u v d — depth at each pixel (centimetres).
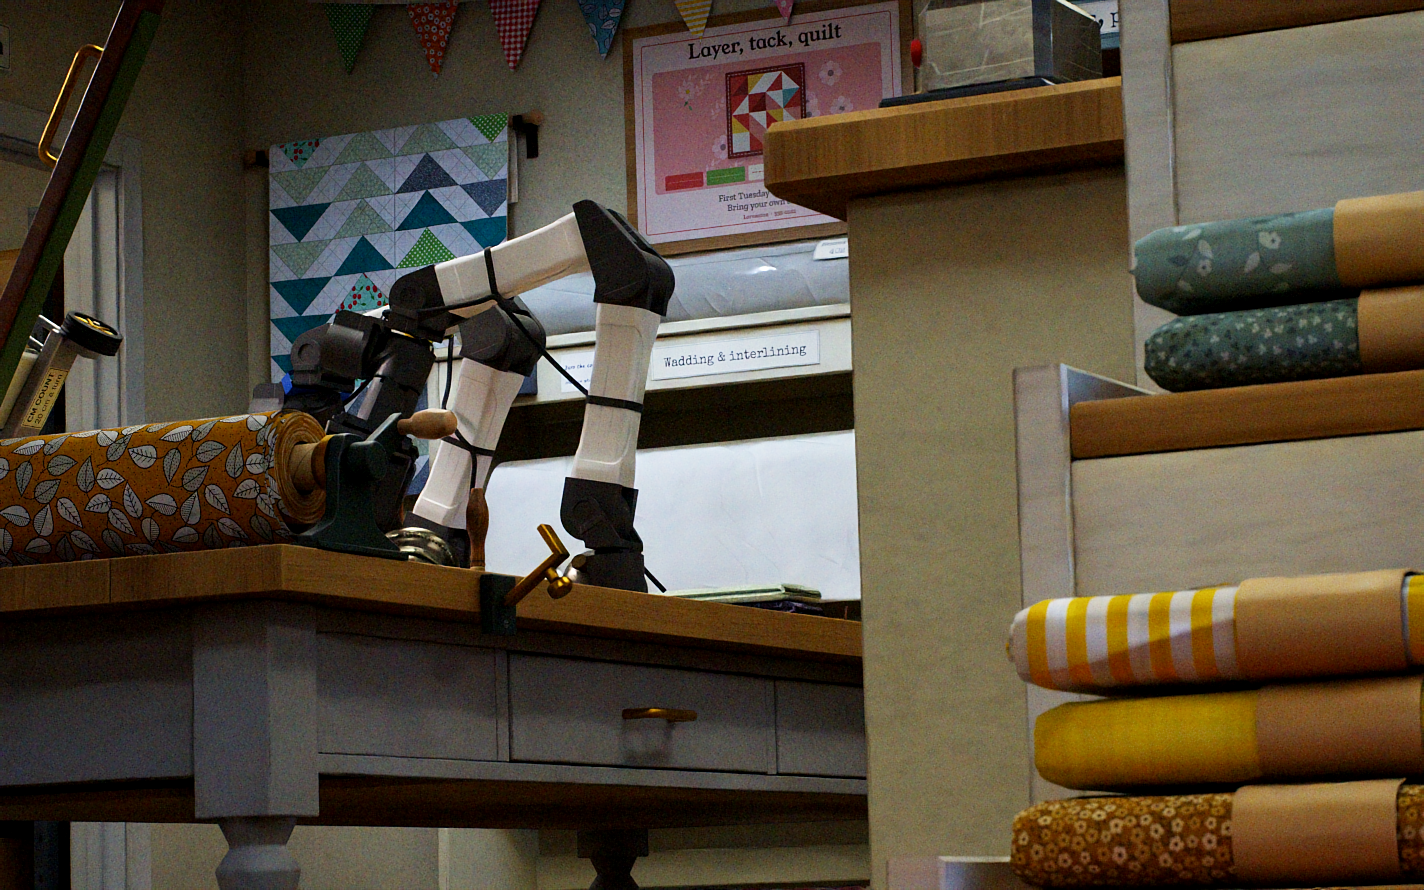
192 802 404.4
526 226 761.5
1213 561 114.2
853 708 444.5
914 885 106.0
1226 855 102.6
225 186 786.4
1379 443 112.2
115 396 746.8
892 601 158.8
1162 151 127.6
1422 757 101.1
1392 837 100.3
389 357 427.5
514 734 373.6
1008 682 156.1
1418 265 113.3
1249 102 126.4
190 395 769.0
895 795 158.0
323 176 776.8
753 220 736.9
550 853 746.1
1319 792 101.7
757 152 737.8
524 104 764.3
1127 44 128.5
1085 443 116.4
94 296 750.6
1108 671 105.2
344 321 430.9
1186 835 103.1
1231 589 104.4
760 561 695.8
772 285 696.5
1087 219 156.4
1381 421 112.2
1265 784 103.2
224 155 787.0
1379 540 111.9
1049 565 116.6
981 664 156.8
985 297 158.2
